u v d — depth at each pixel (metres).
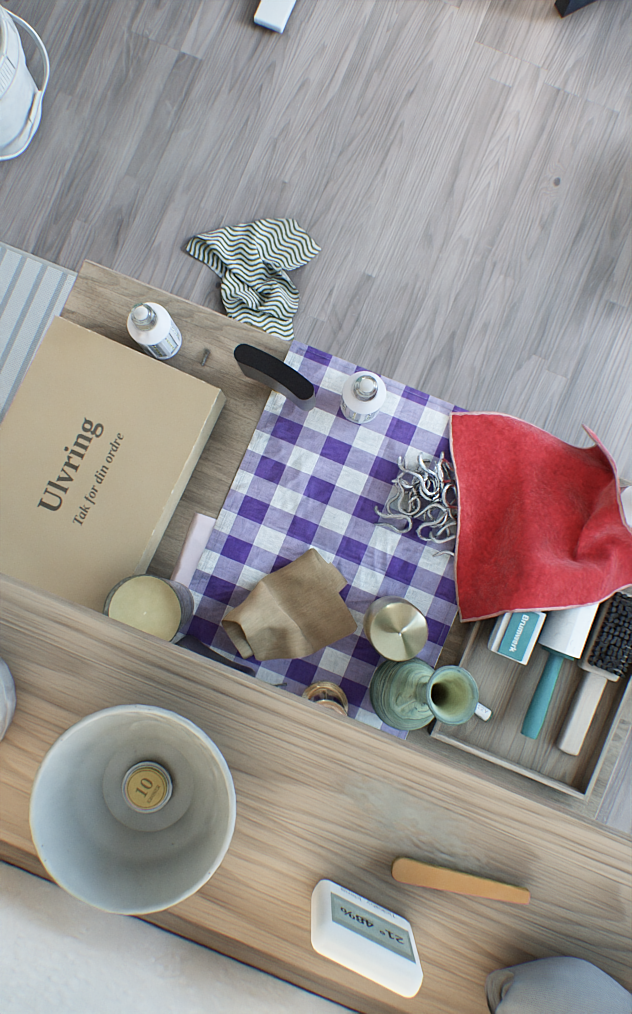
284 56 1.888
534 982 0.419
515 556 0.925
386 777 0.461
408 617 0.883
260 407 0.986
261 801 0.460
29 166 1.873
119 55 1.888
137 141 1.876
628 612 0.948
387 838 0.459
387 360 1.849
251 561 0.975
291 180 1.872
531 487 0.963
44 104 1.881
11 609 0.466
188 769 0.455
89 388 0.902
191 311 0.993
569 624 0.918
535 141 1.877
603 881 0.458
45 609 0.466
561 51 1.889
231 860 0.459
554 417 1.842
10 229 1.865
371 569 0.975
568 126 1.879
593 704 0.945
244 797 0.460
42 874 0.458
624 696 0.940
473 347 1.851
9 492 0.895
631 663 0.954
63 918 0.430
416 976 0.398
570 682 0.963
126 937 0.436
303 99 1.882
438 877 0.449
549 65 1.887
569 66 1.887
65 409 0.900
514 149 1.876
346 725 0.463
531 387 1.846
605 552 0.938
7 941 0.392
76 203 1.868
